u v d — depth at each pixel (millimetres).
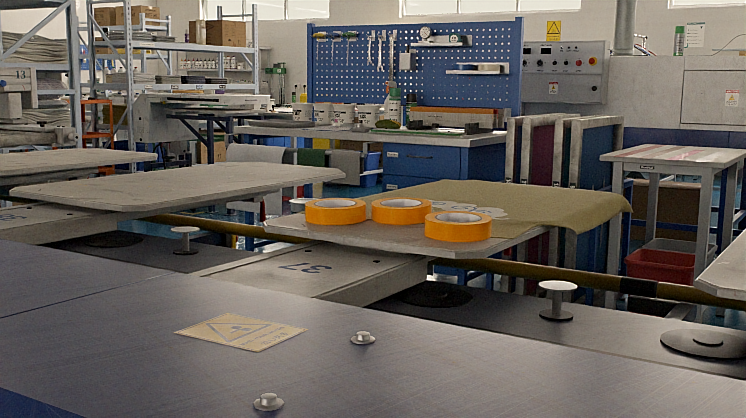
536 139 3802
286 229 1457
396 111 4524
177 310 862
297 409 608
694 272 3329
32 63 5096
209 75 14297
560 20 10797
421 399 631
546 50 5497
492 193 1929
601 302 3930
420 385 659
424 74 4676
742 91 4985
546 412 609
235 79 13986
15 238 1568
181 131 7221
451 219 1438
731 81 5011
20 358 710
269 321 826
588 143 3744
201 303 890
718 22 9767
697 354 1049
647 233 4061
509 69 4393
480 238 1359
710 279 1113
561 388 657
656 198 4024
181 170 2325
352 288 1170
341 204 1575
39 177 2532
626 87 5362
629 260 3513
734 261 1228
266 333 787
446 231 1351
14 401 628
